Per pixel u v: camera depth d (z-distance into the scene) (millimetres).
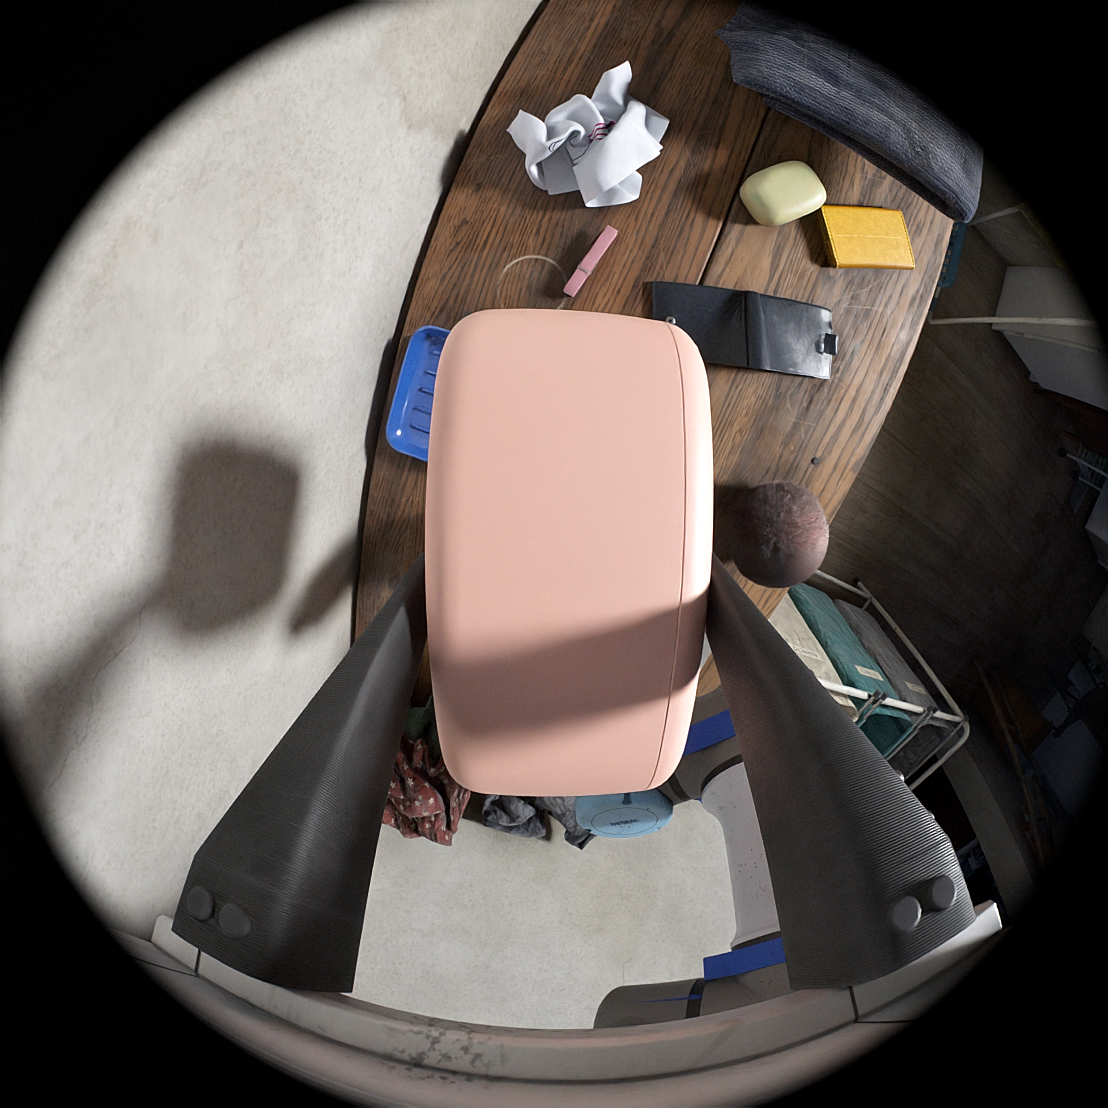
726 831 243
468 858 571
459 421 71
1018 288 642
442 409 72
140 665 148
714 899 598
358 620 514
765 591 447
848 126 144
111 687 124
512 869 577
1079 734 1306
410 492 422
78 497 91
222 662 239
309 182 141
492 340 73
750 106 203
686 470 73
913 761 813
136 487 127
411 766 447
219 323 142
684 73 193
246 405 194
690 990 148
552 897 550
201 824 210
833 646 877
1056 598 1307
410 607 80
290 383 230
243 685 276
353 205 189
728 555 429
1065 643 1464
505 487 71
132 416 111
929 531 1246
